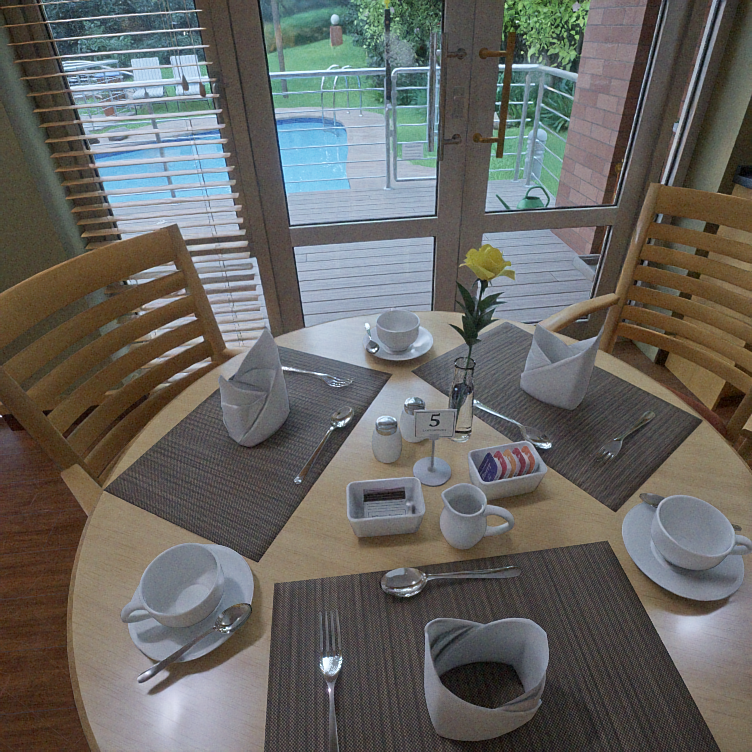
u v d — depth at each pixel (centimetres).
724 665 49.4
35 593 131.6
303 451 77.3
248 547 63.1
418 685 49.2
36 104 138.7
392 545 63.1
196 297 104.5
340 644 52.6
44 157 141.6
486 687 48.8
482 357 97.5
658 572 57.1
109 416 92.6
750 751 42.9
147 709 47.6
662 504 58.9
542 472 66.2
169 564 56.2
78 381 179.6
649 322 128.3
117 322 175.5
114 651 52.3
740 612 54.0
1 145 128.6
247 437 76.8
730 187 167.7
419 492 64.1
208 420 83.8
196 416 84.8
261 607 56.5
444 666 48.9
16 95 129.0
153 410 102.3
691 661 50.0
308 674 50.3
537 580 58.4
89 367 88.5
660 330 208.5
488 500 68.1
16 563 139.4
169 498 70.0
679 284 120.5
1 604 128.8
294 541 63.9
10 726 104.5
